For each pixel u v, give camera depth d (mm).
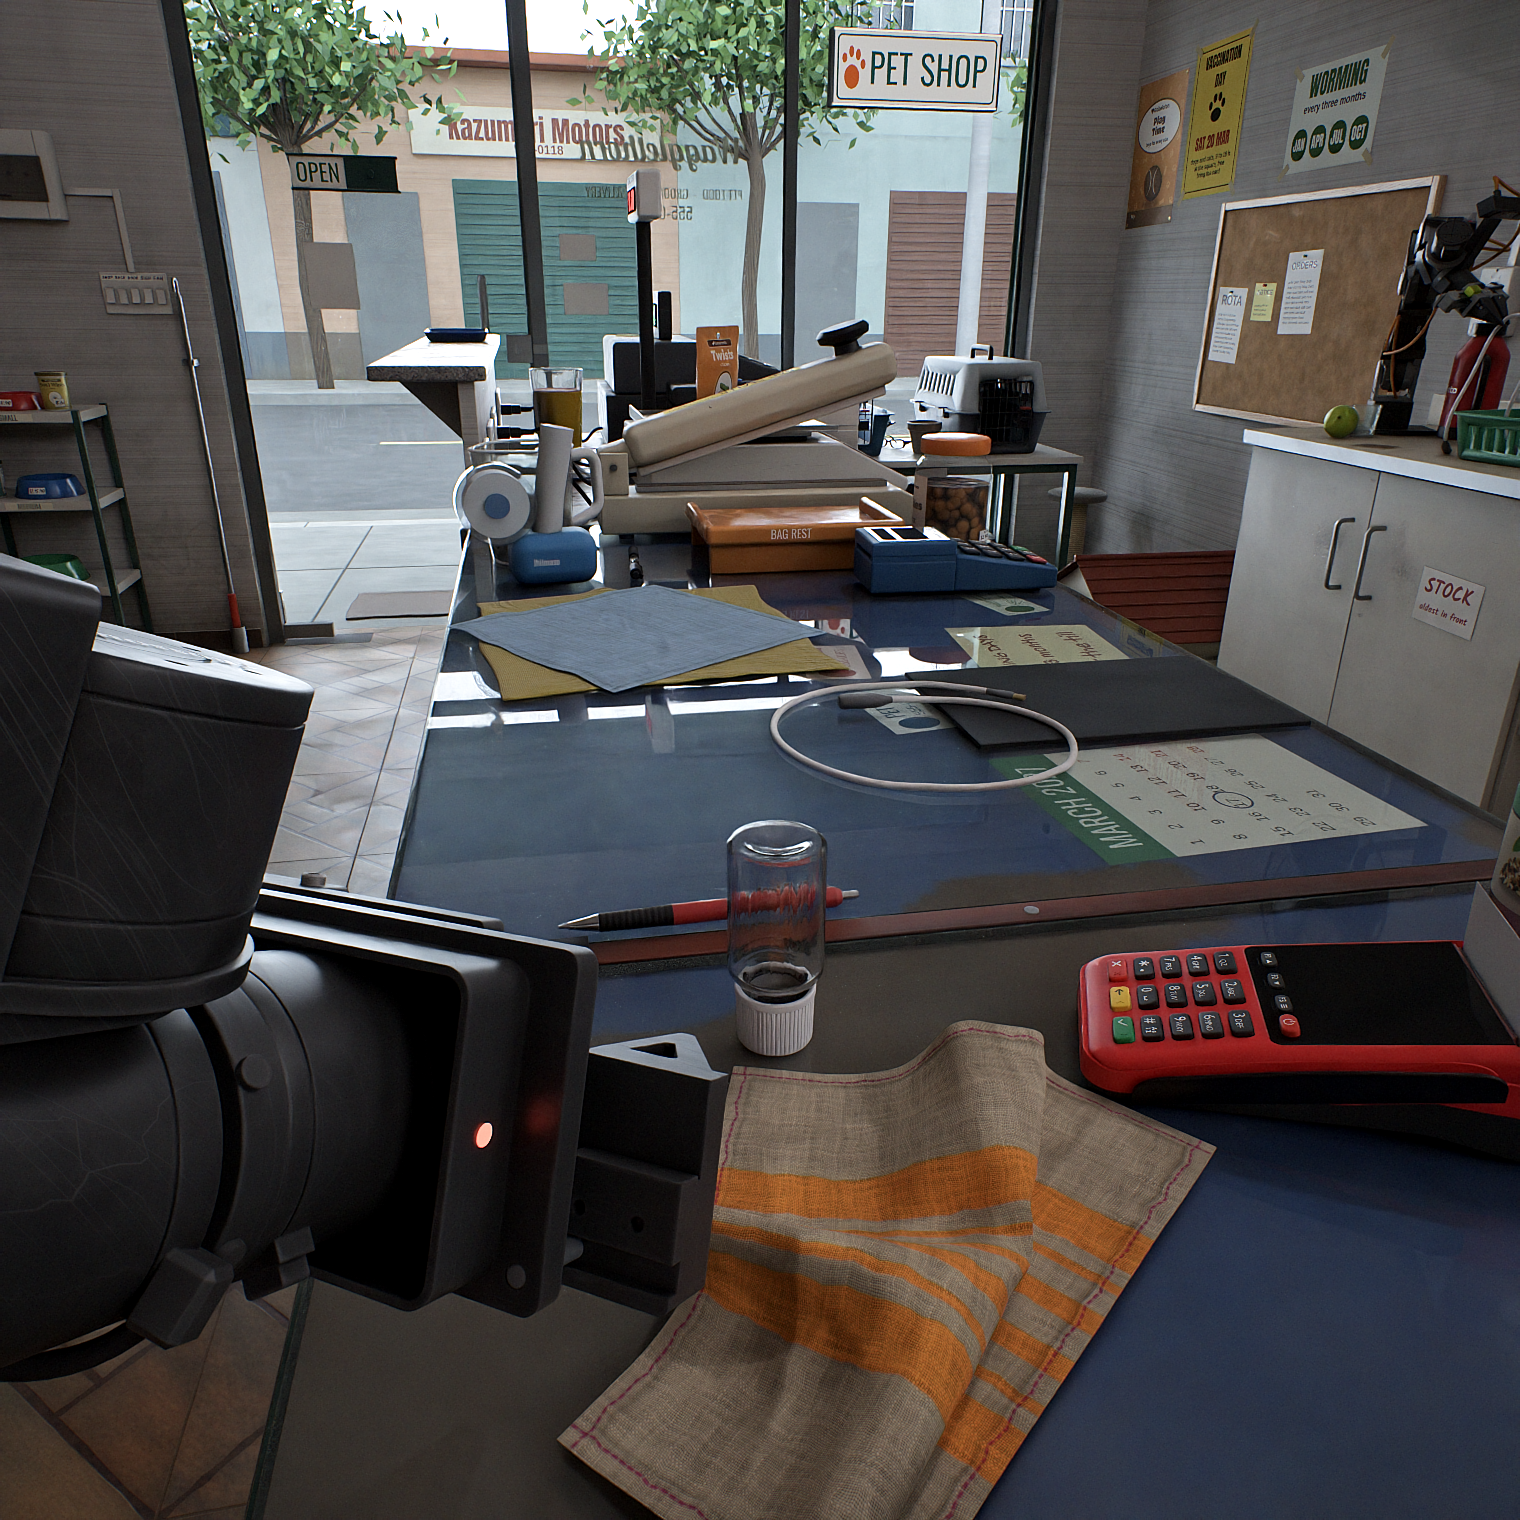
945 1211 355
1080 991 455
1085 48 3883
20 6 3312
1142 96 3933
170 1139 172
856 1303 300
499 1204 223
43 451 3731
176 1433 1293
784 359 4113
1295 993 421
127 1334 176
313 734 3293
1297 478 2526
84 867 149
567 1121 222
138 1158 167
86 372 3672
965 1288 307
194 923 163
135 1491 1233
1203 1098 399
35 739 140
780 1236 310
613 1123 243
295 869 2529
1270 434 2573
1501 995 395
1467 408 2418
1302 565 2527
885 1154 379
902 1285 301
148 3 3362
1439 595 2151
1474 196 2613
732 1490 273
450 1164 208
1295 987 425
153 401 3737
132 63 3406
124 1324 177
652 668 878
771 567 1193
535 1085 223
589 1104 246
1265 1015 412
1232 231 3464
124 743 149
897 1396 279
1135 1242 351
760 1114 403
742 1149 386
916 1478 271
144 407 3738
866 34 3718
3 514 3745
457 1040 210
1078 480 4444
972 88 3836
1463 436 2150
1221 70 3493
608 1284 231
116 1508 1216
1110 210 4093
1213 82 3535
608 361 2093
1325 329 3091
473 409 1373
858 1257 306
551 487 1104
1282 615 2605
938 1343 290
